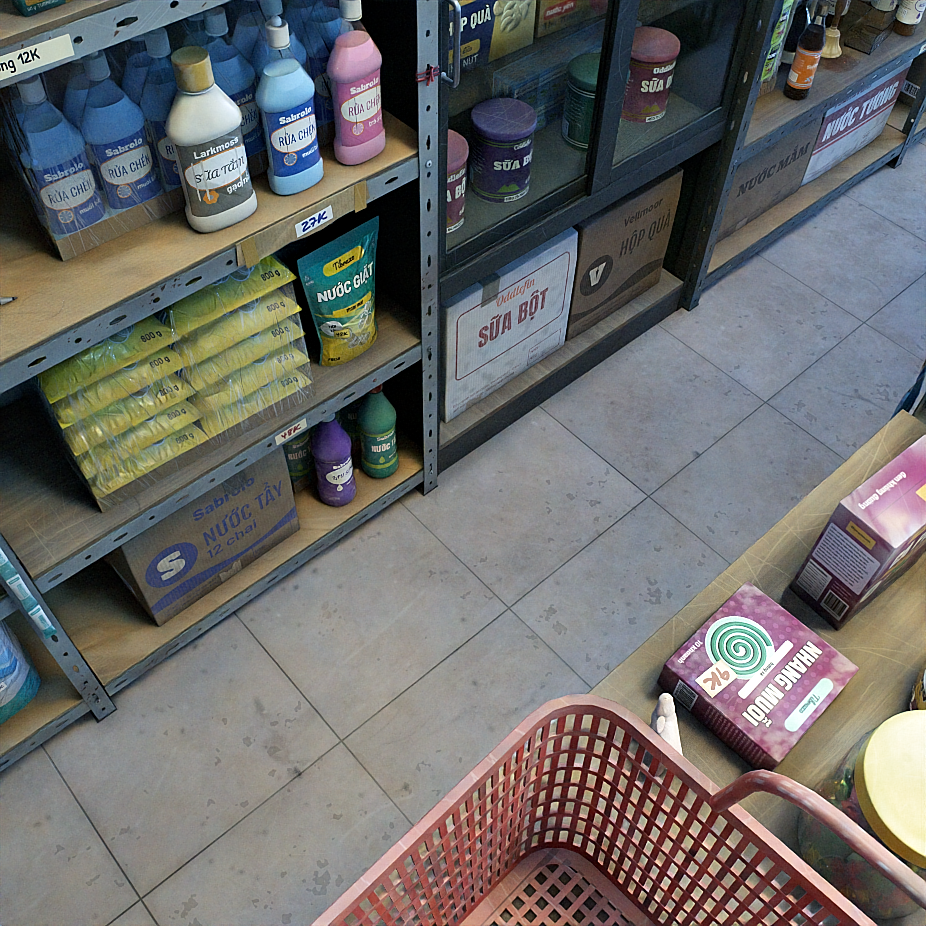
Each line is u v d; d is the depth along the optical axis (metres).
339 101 1.378
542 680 1.947
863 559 0.842
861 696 0.882
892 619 0.932
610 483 2.254
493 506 2.206
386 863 0.582
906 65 2.773
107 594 1.928
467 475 2.258
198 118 1.223
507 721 1.891
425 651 1.980
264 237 1.375
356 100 1.380
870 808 0.674
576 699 0.651
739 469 2.288
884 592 0.950
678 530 2.177
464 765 1.835
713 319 2.600
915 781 0.680
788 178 2.689
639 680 0.887
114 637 1.870
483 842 0.690
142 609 1.910
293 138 1.346
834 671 0.851
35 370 1.246
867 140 2.929
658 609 2.052
